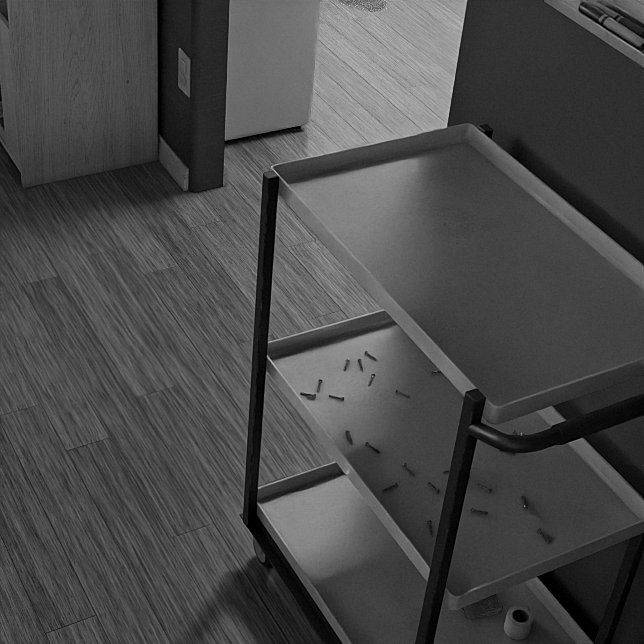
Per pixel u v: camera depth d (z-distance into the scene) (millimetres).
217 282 3207
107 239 3320
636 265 1841
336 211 1935
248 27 3535
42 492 2586
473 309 1763
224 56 3315
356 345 2262
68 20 3254
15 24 3188
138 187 3533
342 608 2249
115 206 3447
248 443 2297
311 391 2153
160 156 3633
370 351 2252
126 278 3190
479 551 1893
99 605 2369
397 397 2158
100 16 3293
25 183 3478
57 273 3184
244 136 3759
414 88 4142
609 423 1559
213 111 3401
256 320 2117
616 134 1890
